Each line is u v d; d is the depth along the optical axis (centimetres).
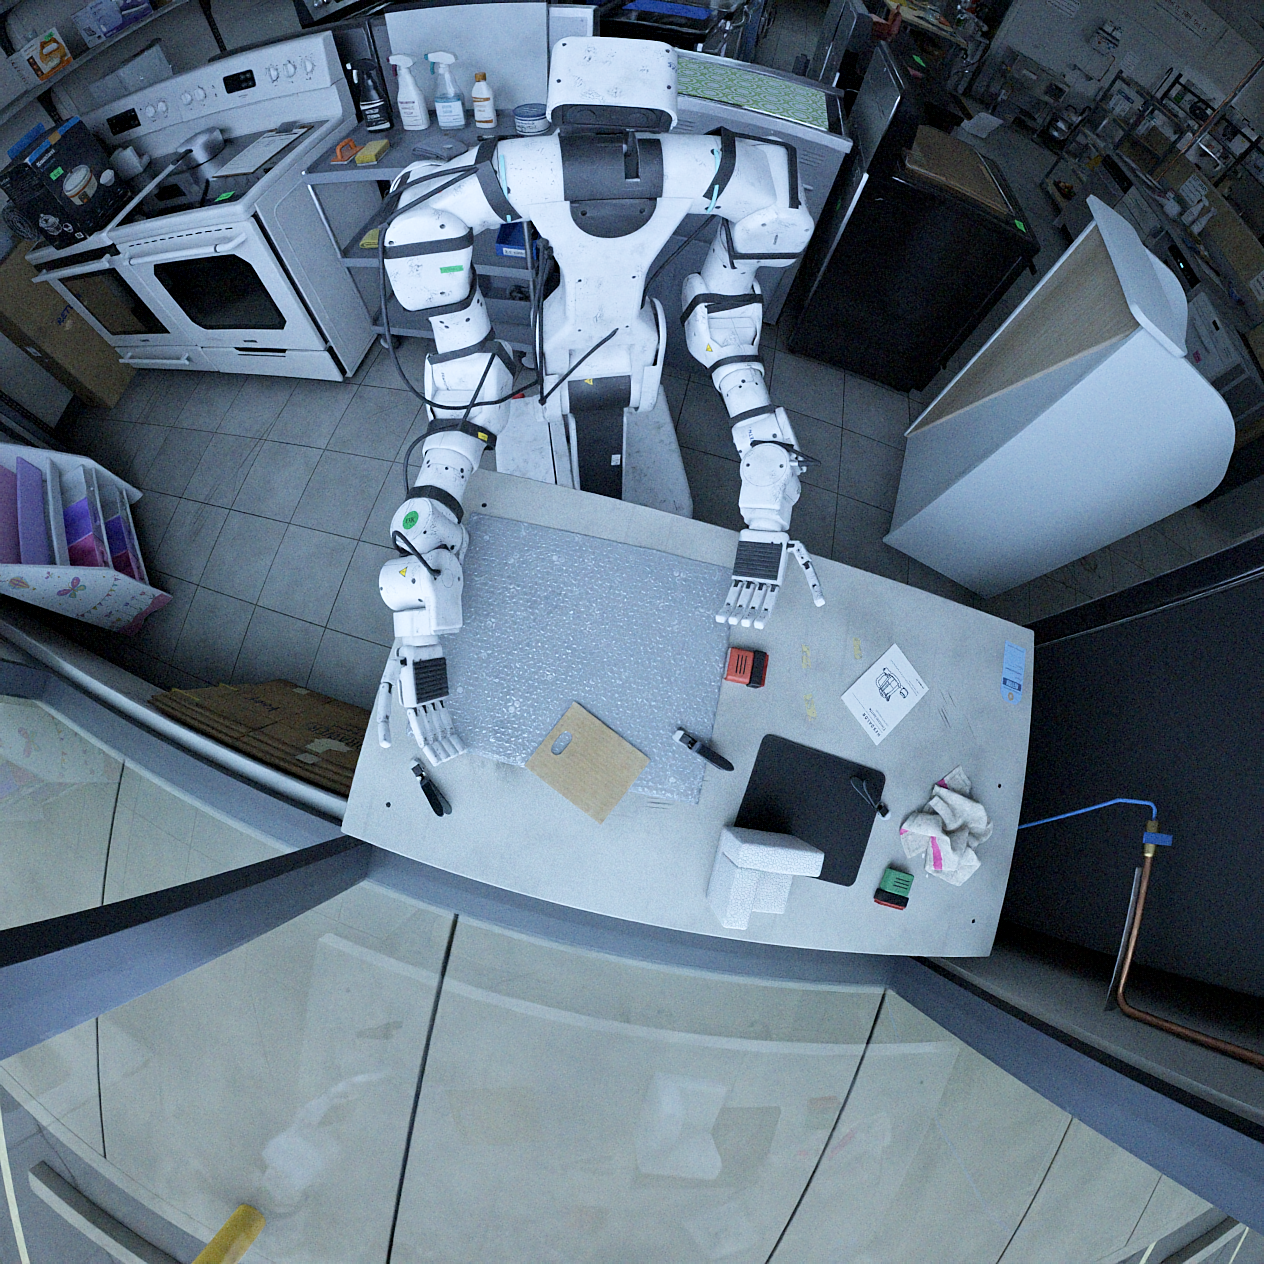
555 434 129.7
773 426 74.0
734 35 193.3
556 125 34.6
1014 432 106.5
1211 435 64.4
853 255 136.8
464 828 69.5
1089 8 181.4
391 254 44.4
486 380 68.9
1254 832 37.5
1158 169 179.3
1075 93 290.6
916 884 70.9
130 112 79.0
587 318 65.9
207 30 110.0
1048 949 83.7
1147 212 168.3
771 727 75.8
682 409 181.6
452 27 82.7
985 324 214.7
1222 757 47.0
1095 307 75.2
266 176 91.1
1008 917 84.4
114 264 102.3
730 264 62.2
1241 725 44.7
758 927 68.4
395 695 73.3
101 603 124.3
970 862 68.2
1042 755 91.3
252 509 162.3
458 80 100.7
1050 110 308.7
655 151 40.5
